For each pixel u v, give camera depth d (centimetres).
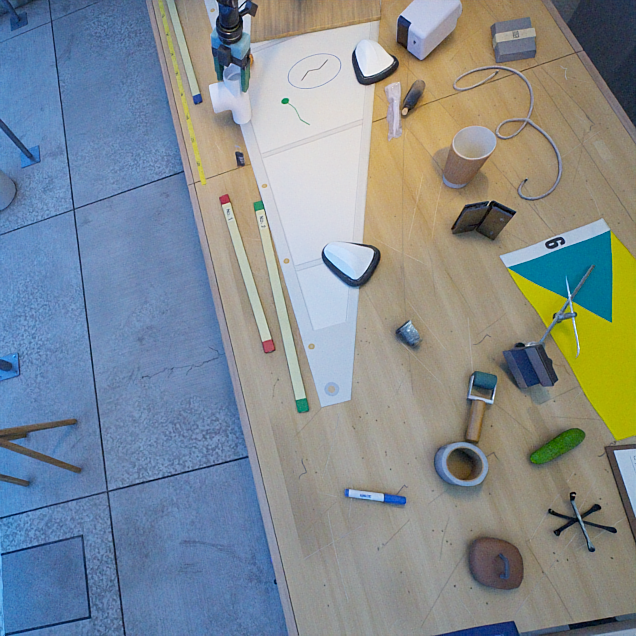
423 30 102.3
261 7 124.1
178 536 168.4
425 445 85.1
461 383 86.8
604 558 74.3
